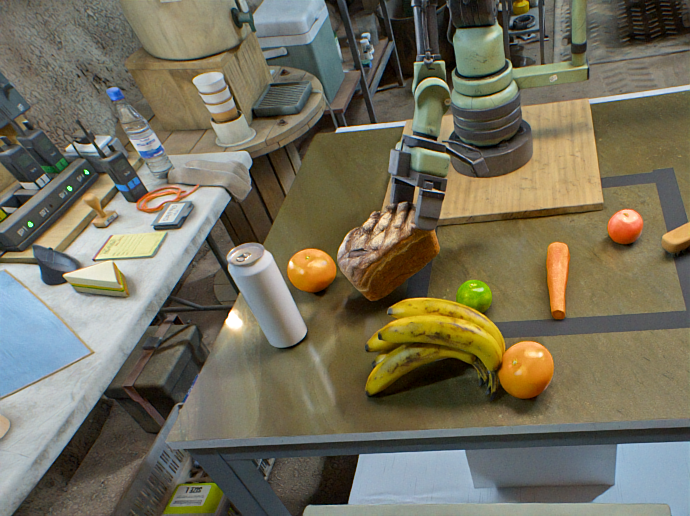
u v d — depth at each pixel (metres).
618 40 3.920
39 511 1.984
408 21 3.768
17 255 1.549
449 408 0.859
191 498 1.894
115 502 1.982
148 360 2.019
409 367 0.856
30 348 1.327
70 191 1.698
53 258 1.502
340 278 1.106
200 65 1.948
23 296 1.459
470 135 1.200
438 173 0.930
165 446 1.936
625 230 1.024
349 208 1.265
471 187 1.222
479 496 1.530
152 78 1.996
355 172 1.365
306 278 1.038
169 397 1.997
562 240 1.092
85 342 1.324
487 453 1.426
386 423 0.856
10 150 1.608
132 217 1.666
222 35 1.949
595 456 1.414
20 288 1.482
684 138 1.265
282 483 1.941
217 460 0.938
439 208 0.949
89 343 1.321
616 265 1.024
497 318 0.976
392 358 0.856
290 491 1.915
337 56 2.982
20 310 1.423
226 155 1.855
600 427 0.816
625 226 1.021
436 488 1.564
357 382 0.920
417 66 0.889
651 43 3.812
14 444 1.144
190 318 2.590
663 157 1.229
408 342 0.859
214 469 0.957
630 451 1.561
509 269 1.057
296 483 1.933
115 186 1.760
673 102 1.374
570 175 1.200
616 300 0.965
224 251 2.908
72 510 1.985
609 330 0.921
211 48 1.944
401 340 0.825
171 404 2.021
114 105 2.899
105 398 2.287
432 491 1.560
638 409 0.813
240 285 0.896
